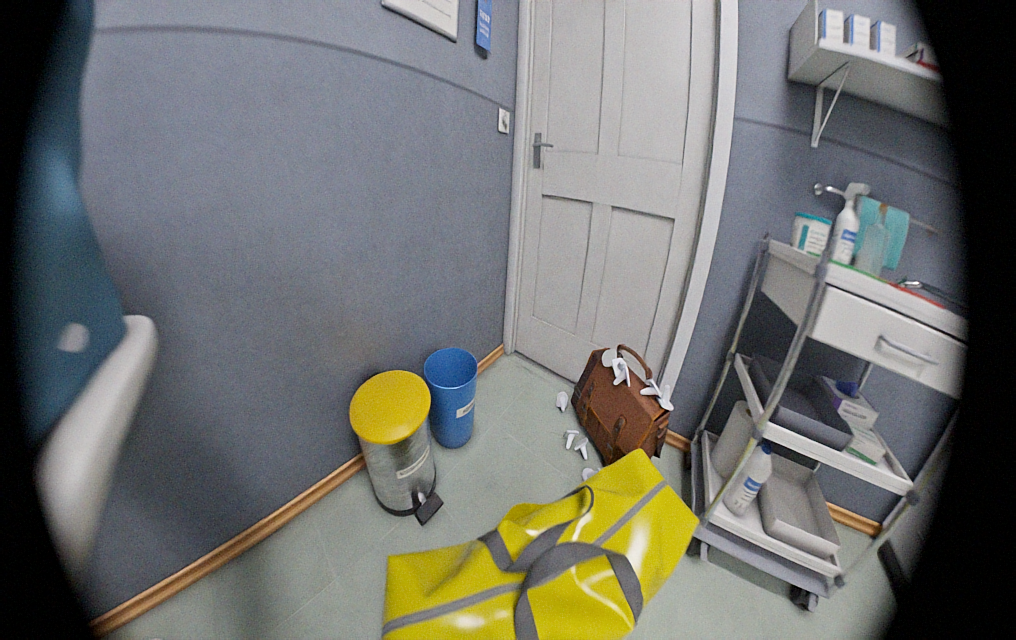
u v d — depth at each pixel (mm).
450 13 704
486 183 1086
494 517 711
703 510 556
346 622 400
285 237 501
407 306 873
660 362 959
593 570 374
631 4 732
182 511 308
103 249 172
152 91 199
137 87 173
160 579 223
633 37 769
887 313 160
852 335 221
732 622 325
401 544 607
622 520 422
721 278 699
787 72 403
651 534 380
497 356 1473
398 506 666
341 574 495
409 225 809
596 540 416
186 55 232
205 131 305
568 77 999
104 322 101
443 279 996
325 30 445
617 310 1078
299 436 599
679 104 726
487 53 903
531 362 1459
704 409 796
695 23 593
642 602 310
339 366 689
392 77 628
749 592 363
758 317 617
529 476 845
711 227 690
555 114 1087
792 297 378
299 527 564
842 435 246
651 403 728
